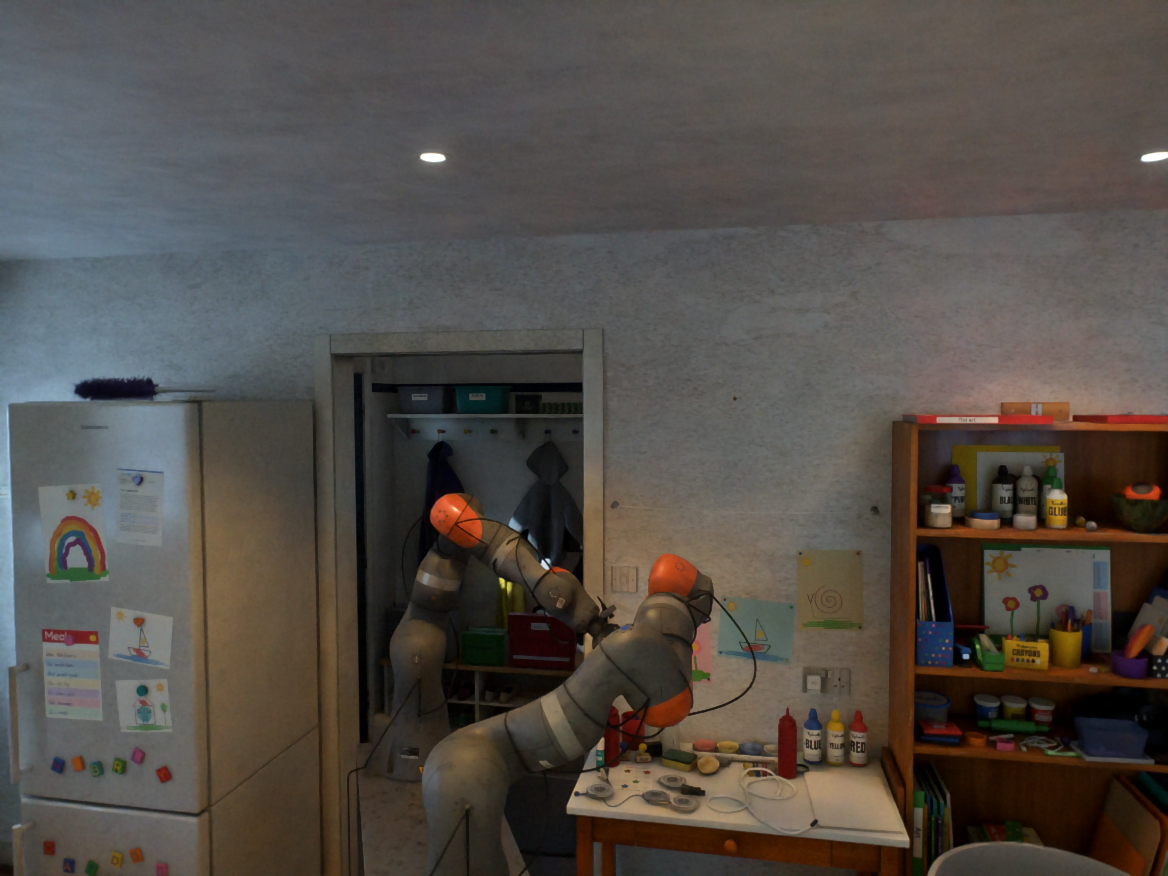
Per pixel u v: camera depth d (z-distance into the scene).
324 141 1.687
